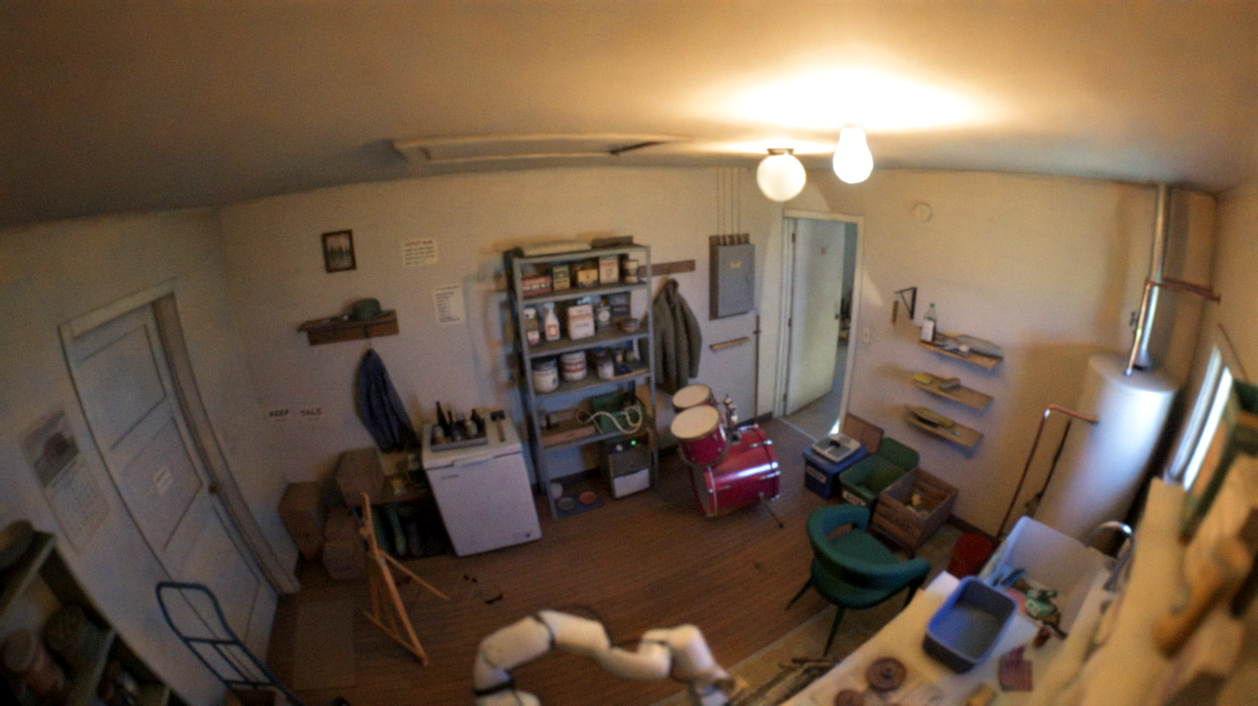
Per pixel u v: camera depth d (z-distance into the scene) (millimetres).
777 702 1104
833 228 4124
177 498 961
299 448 2115
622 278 2946
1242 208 537
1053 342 1791
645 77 557
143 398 911
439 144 954
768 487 2668
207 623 685
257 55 234
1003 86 436
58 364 363
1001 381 2101
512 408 2872
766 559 2380
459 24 304
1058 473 1417
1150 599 240
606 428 2865
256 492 1602
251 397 1863
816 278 4076
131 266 845
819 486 2925
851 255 7109
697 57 466
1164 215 996
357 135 720
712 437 2452
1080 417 1263
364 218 2190
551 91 605
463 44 355
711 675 681
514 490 2385
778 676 1526
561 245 2525
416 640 1467
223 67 224
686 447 2472
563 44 397
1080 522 1195
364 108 523
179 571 752
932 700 693
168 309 1151
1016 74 375
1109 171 1083
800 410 4302
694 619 1946
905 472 2640
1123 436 1073
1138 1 136
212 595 619
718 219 3410
